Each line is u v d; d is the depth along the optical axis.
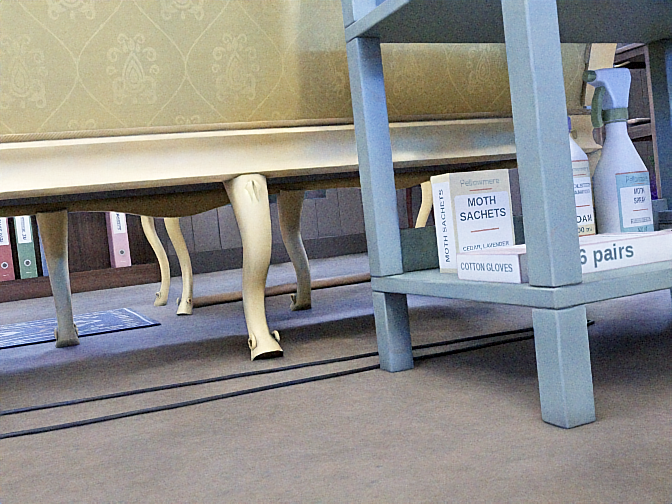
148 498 0.597
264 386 0.951
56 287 1.567
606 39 1.137
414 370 0.976
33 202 1.510
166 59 1.113
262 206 1.145
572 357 0.659
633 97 5.367
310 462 0.644
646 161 5.413
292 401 0.876
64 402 0.988
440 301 1.685
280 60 1.186
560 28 1.030
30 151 1.035
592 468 0.558
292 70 1.199
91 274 3.553
